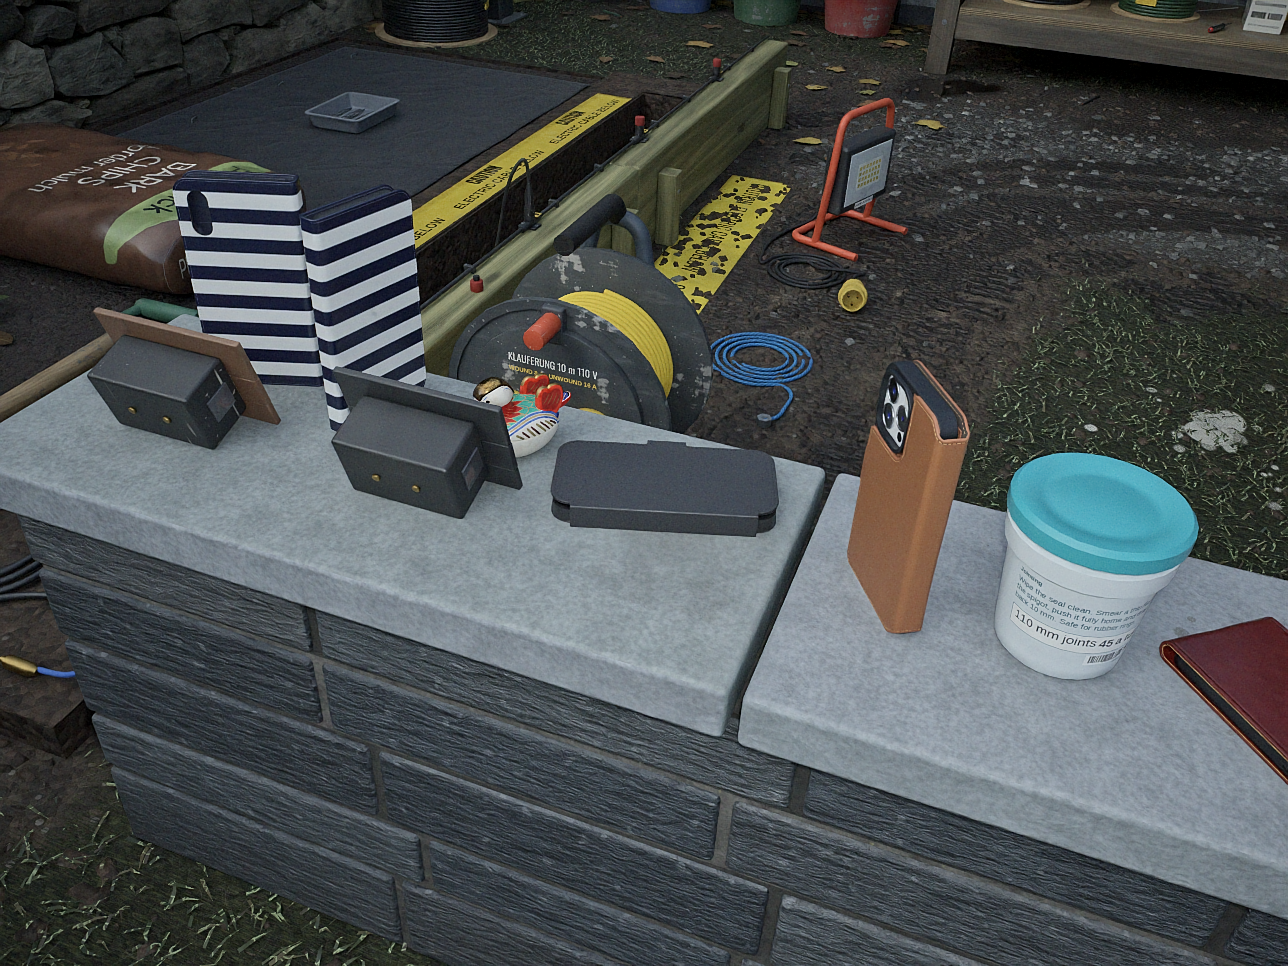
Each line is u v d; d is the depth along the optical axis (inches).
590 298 54.26
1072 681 24.59
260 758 34.11
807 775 25.73
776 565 27.54
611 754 27.97
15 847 39.93
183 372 29.61
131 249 73.90
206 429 30.03
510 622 25.43
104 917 37.82
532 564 27.17
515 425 30.10
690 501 28.43
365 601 26.72
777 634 25.46
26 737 43.76
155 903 38.57
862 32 148.04
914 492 23.54
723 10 158.98
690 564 27.42
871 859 26.22
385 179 97.91
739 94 101.36
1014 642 24.74
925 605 24.97
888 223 92.31
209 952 37.15
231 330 32.65
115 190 77.87
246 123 109.02
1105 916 24.62
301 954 37.23
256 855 37.70
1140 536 22.47
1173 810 21.75
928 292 82.77
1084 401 69.78
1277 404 70.79
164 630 32.21
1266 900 21.40
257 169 84.10
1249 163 111.22
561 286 56.25
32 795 42.09
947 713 23.64
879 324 78.02
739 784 26.53
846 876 26.89
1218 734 23.46
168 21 113.25
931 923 26.67
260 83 120.37
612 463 29.72
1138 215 97.87
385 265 30.49
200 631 31.54
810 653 24.99
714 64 100.19
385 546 27.51
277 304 32.12
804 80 129.94
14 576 49.15
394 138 107.14
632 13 155.02
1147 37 124.83
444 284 85.58
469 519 28.56
